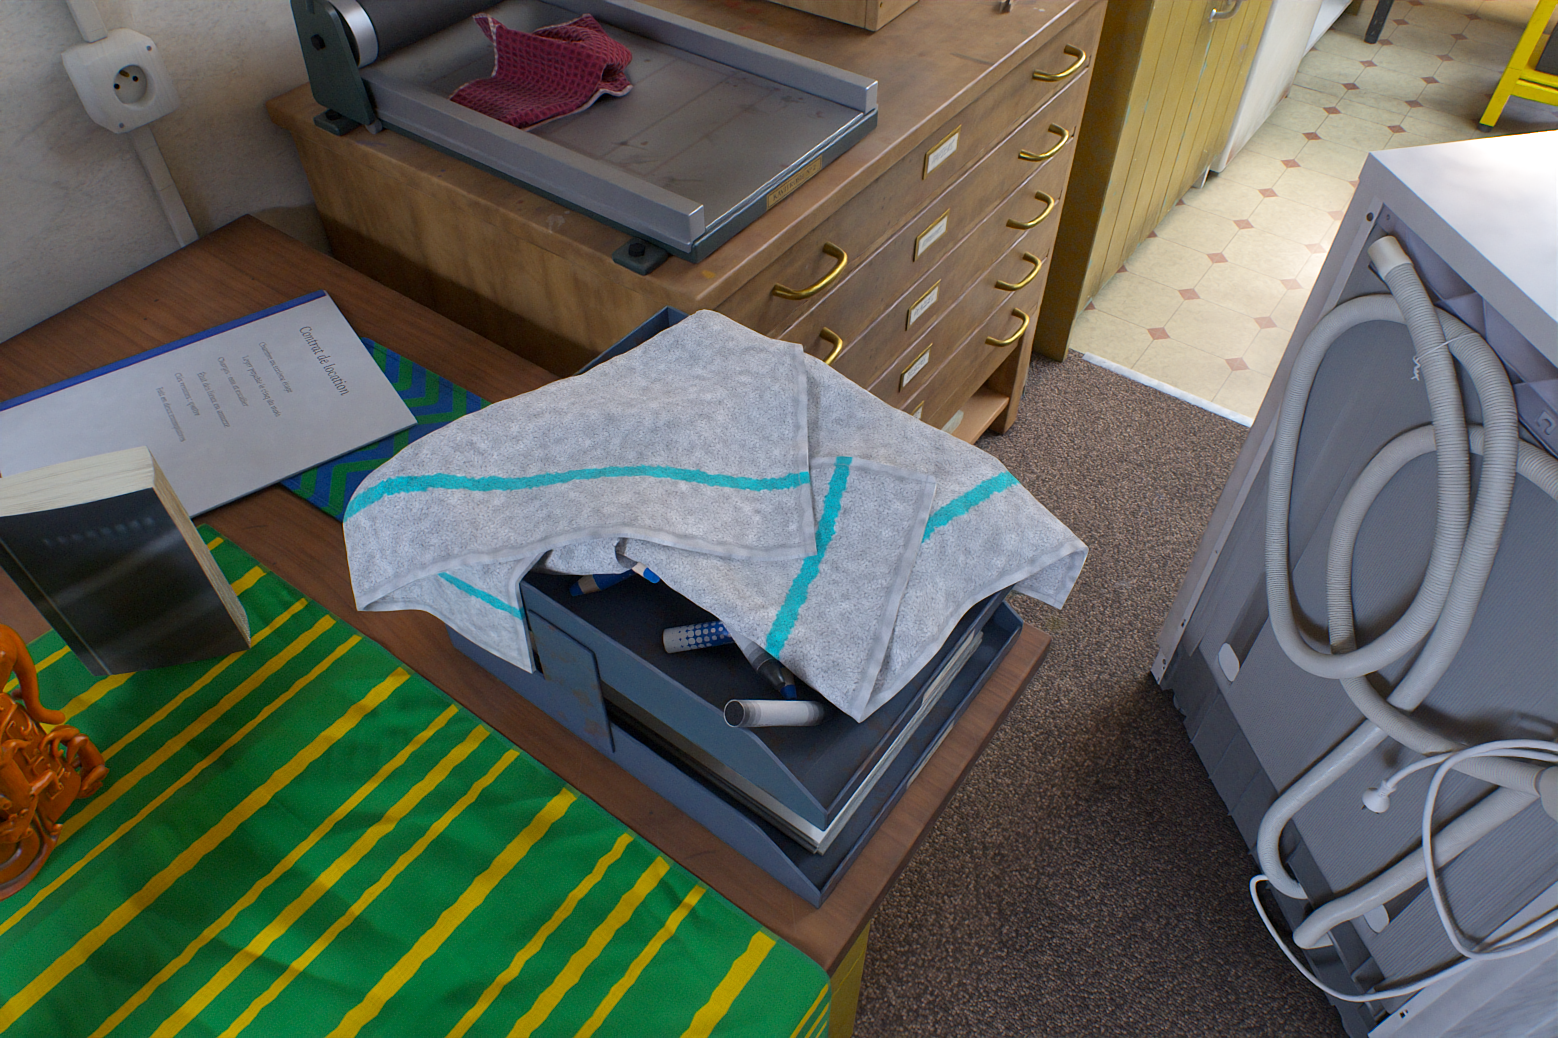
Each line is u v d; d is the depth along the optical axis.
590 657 0.653
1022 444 2.031
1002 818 1.526
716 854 0.709
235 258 1.152
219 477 0.925
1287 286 2.362
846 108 1.104
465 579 0.682
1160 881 1.465
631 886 0.693
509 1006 0.644
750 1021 0.636
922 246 1.332
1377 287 1.064
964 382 1.715
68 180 1.054
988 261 1.556
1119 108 1.800
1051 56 1.412
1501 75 3.022
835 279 1.097
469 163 1.072
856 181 1.086
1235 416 2.081
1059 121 1.543
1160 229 2.507
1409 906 1.160
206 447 0.950
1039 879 1.467
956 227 1.402
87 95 1.016
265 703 0.783
